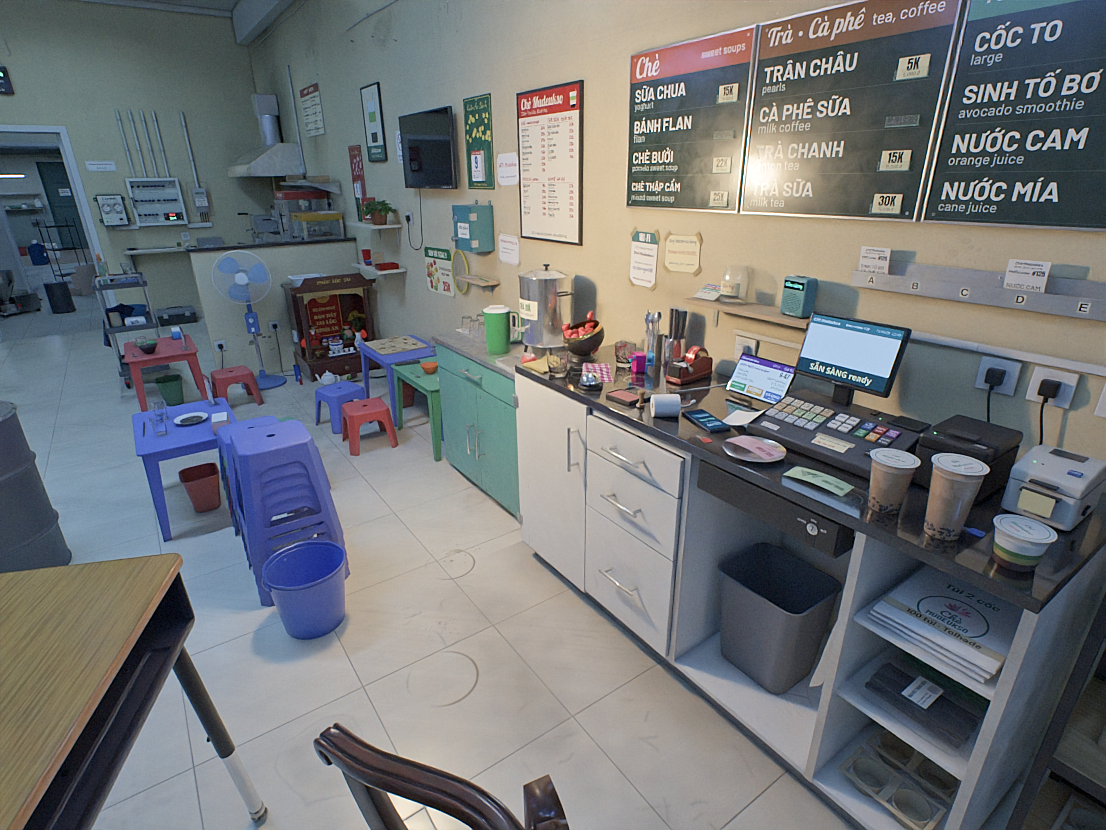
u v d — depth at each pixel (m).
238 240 7.351
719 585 1.969
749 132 1.855
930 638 1.258
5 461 2.355
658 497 1.791
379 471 3.461
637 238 2.388
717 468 1.580
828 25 1.596
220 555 2.711
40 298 8.777
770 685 1.802
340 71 4.642
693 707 1.903
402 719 1.878
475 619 2.295
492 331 2.783
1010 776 1.490
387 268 4.396
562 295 2.537
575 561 2.284
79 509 3.113
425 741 1.804
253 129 7.089
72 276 8.761
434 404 3.450
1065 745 1.262
